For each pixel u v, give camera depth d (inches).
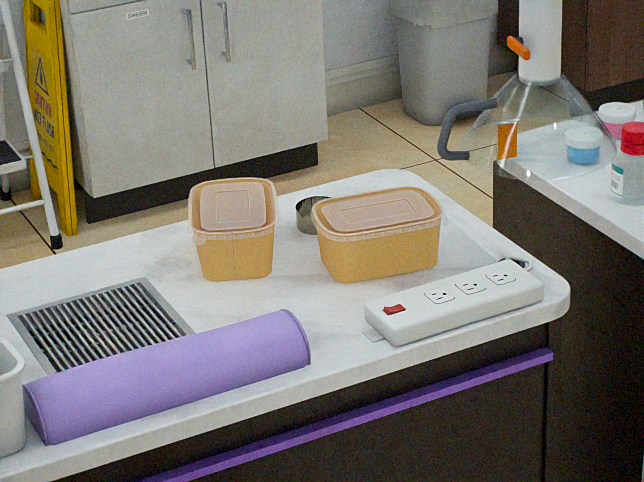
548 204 93.29
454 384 79.72
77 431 70.28
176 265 84.73
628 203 88.56
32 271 84.87
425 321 76.24
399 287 81.45
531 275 79.60
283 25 155.35
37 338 78.75
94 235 154.93
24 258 151.23
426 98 173.49
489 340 78.32
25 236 155.43
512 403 83.09
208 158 157.39
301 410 76.55
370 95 180.69
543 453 85.71
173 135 154.49
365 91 180.15
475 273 80.04
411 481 81.91
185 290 82.21
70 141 151.87
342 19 175.61
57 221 158.10
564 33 172.86
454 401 81.07
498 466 84.49
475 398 81.69
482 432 82.91
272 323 74.84
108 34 147.00
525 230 96.45
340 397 77.38
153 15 148.38
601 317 91.14
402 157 168.10
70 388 70.65
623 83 177.09
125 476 73.18
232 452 75.28
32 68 155.15
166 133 154.04
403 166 166.05
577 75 172.63
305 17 156.15
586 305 92.28
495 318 78.19
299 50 157.34
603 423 93.86
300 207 88.59
